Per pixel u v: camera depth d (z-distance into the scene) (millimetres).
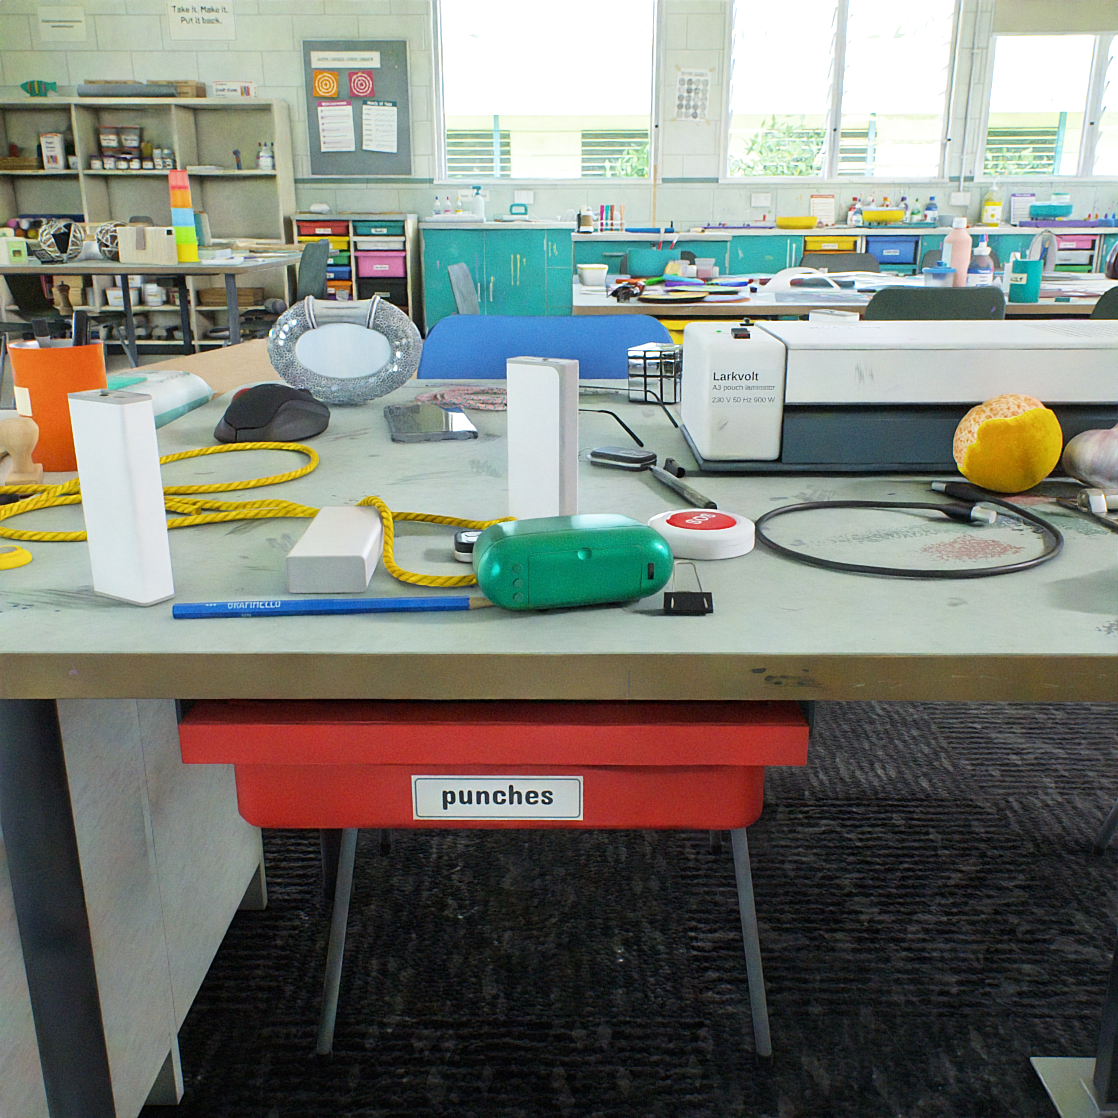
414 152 7065
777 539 718
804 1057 1223
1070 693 540
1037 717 2036
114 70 6943
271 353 1170
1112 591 620
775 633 559
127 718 1024
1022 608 594
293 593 619
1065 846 1626
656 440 1025
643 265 3932
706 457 881
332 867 1487
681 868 1571
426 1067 1210
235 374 2537
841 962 1376
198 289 7073
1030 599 607
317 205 6845
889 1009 1296
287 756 560
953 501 809
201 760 561
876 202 7126
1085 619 578
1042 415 797
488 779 589
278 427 998
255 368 2629
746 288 3548
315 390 1178
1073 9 6769
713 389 862
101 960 969
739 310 2949
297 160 7087
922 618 579
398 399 1249
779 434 874
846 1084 1186
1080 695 540
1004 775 1828
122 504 582
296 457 958
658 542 589
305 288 4477
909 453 876
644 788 590
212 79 6952
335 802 595
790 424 870
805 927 1443
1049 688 539
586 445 1004
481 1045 1241
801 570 656
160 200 7156
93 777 952
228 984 1340
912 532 733
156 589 599
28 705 625
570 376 703
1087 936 1426
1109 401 863
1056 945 1408
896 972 1358
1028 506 796
